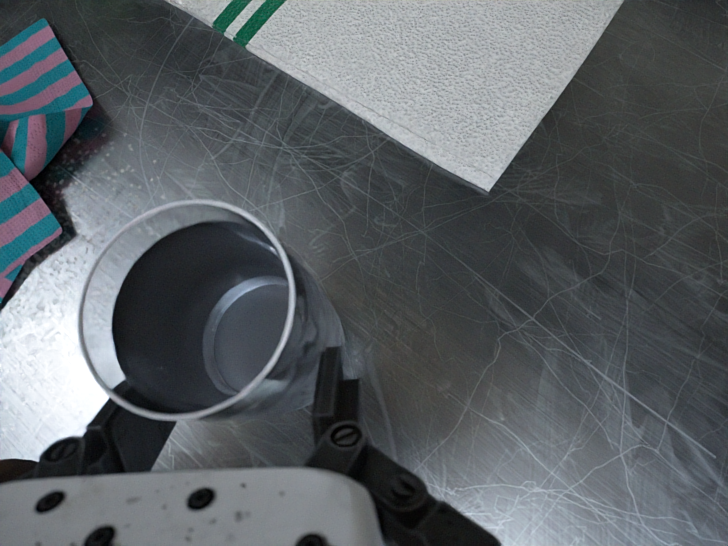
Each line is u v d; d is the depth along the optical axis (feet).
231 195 0.959
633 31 0.988
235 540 0.292
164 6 1.105
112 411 0.484
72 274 0.940
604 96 0.953
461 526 0.368
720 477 0.756
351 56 0.994
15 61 1.087
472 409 0.813
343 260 0.903
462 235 0.898
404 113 0.948
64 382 0.883
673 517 0.746
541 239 0.884
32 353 0.903
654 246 0.864
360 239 0.912
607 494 0.762
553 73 0.946
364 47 0.999
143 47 1.078
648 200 0.888
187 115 1.019
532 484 0.775
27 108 1.046
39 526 0.313
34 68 1.073
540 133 0.942
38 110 1.045
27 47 1.090
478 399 0.817
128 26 1.098
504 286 0.866
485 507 0.771
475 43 0.987
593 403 0.800
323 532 0.295
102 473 0.461
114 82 1.058
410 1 1.033
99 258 0.447
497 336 0.843
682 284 0.842
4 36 1.119
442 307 0.864
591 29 0.967
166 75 1.052
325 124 0.986
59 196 0.990
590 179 0.908
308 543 0.286
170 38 1.079
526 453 0.788
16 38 1.099
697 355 0.808
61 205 0.984
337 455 0.414
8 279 0.932
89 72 1.071
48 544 0.299
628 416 0.791
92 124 1.032
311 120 0.992
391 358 0.847
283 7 1.045
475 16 1.007
